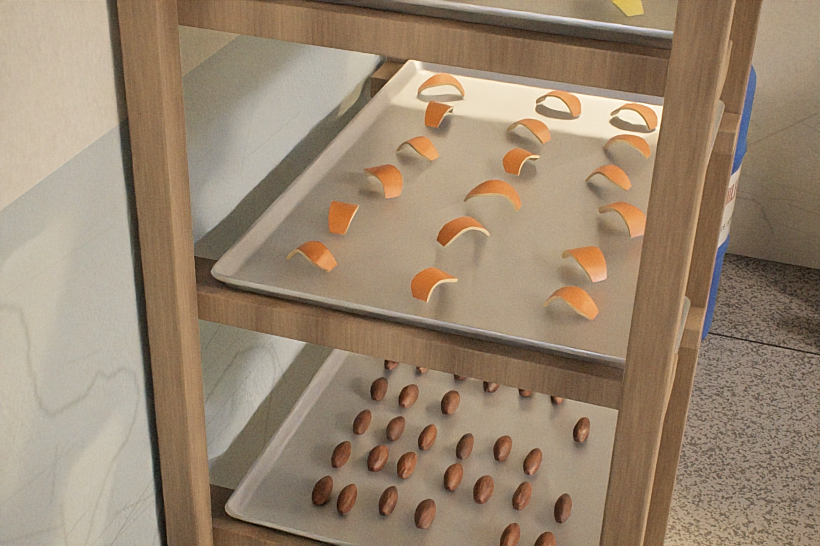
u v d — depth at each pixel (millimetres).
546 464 1358
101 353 1061
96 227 1013
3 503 958
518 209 1263
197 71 1134
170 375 1130
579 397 1038
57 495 1036
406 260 1175
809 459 2177
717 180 1559
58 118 930
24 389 956
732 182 2288
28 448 978
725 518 2038
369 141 1405
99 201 1010
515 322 1087
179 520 1220
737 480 2122
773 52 2559
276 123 1337
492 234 1224
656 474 1808
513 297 1123
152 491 1212
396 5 935
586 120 1475
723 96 1504
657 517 1845
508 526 1245
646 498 1024
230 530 1256
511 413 1436
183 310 1096
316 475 1331
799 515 2050
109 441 1106
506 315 1096
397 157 1371
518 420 1425
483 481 1299
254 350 1400
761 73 2588
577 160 1378
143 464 1181
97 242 1019
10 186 887
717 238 1597
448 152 1386
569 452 1377
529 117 1478
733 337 2507
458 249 1196
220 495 1300
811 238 2727
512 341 1041
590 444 1391
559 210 1273
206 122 1172
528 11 899
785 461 2170
